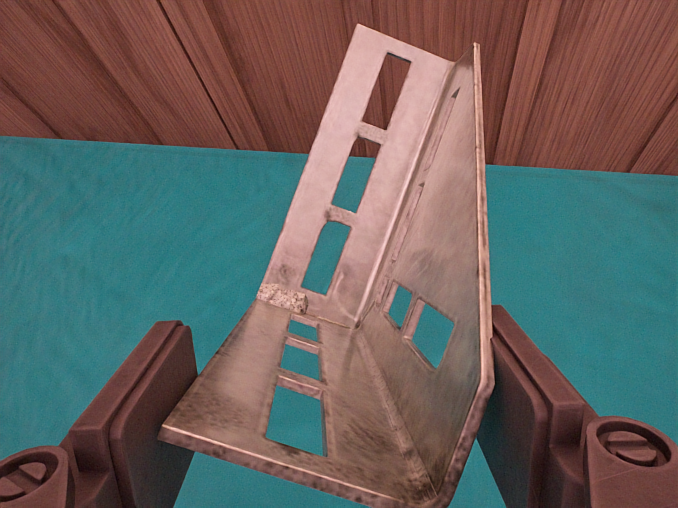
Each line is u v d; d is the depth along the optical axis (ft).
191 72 2.685
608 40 2.120
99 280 1.728
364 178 1.778
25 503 0.198
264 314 0.644
